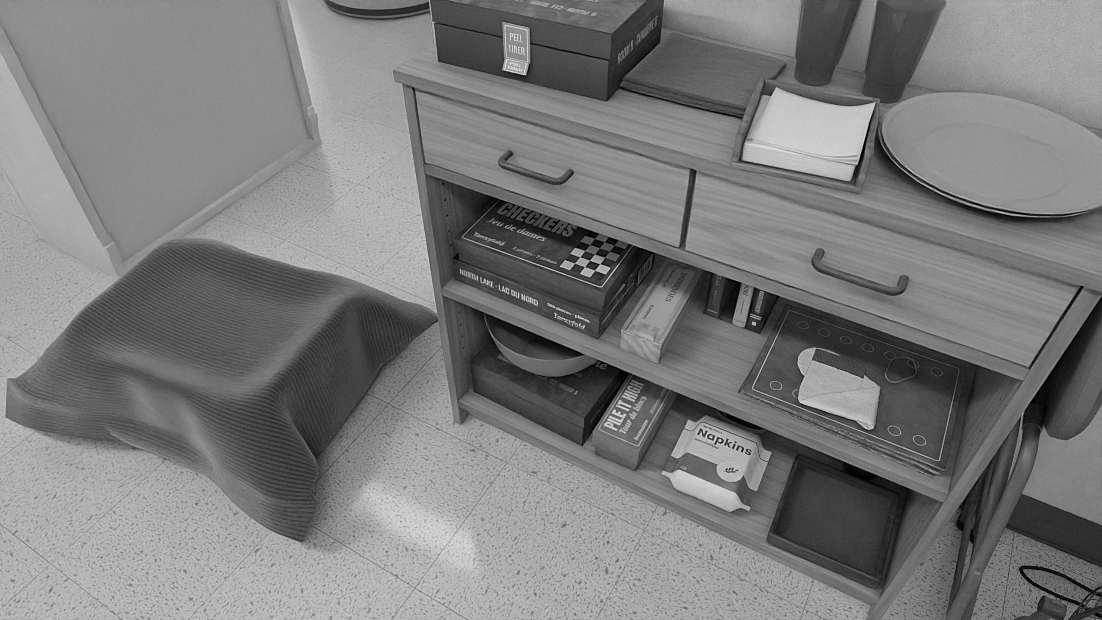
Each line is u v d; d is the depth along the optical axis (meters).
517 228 1.281
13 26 1.522
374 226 2.086
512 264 1.226
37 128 1.631
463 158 1.092
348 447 1.547
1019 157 0.855
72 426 1.483
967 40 0.948
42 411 1.480
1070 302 0.771
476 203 1.324
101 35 1.688
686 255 0.988
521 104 0.967
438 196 1.210
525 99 0.976
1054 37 0.896
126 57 1.759
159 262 1.607
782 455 1.432
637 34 0.994
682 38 1.078
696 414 1.506
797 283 0.924
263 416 1.325
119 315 1.509
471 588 1.326
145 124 1.862
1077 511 1.302
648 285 1.319
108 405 1.449
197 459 1.422
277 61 2.158
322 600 1.311
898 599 1.303
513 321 1.272
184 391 1.361
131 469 1.509
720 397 1.136
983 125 0.908
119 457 1.531
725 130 0.917
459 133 1.065
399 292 1.889
